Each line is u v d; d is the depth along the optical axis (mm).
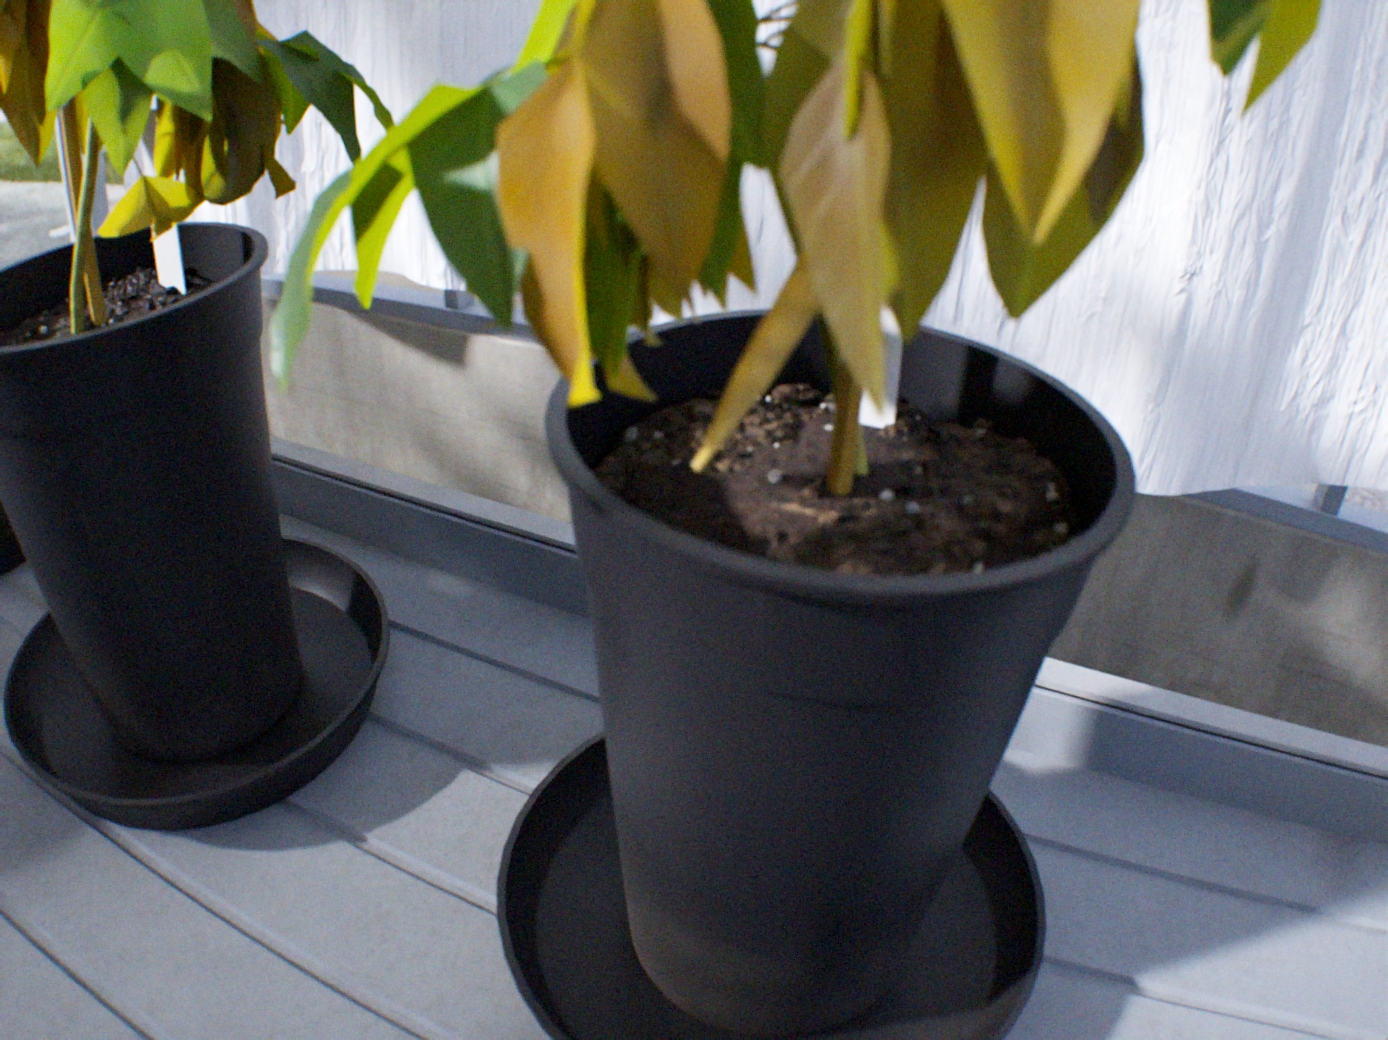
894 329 291
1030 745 470
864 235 157
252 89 336
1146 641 1442
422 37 1211
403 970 354
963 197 168
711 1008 328
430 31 1201
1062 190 142
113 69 274
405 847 408
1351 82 841
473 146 185
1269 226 927
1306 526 1249
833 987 311
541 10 204
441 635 534
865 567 234
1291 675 1354
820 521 257
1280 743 411
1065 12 131
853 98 152
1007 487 267
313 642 516
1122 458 246
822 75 163
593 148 164
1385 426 1011
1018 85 137
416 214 1361
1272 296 973
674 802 267
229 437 376
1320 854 403
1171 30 879
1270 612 1325
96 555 352
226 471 379
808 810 246
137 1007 318
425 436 1871
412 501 575
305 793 429
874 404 164
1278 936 365
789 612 204
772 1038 334
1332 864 397
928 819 258
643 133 168
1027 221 147
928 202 170
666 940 319
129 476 341
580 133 160
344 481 616
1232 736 422
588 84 160
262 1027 322
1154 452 1074
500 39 1200
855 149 155
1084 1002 347
